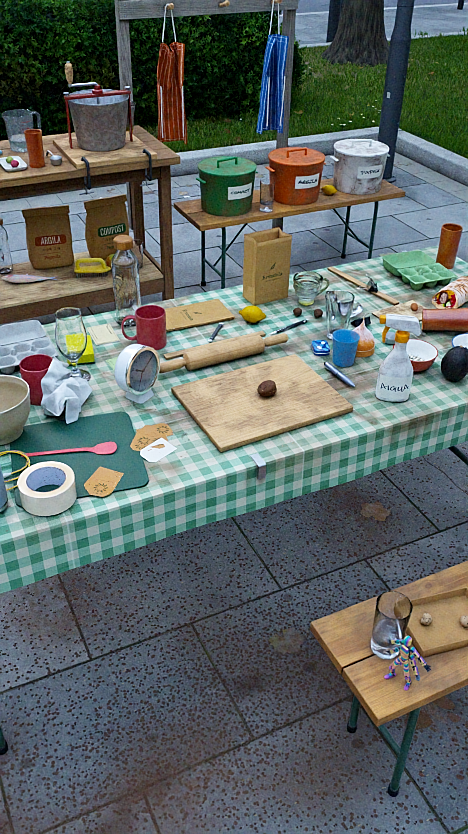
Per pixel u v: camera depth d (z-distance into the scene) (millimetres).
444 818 1770
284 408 1818
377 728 1954
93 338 2097
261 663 2105
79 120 3050
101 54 5446
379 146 3808
